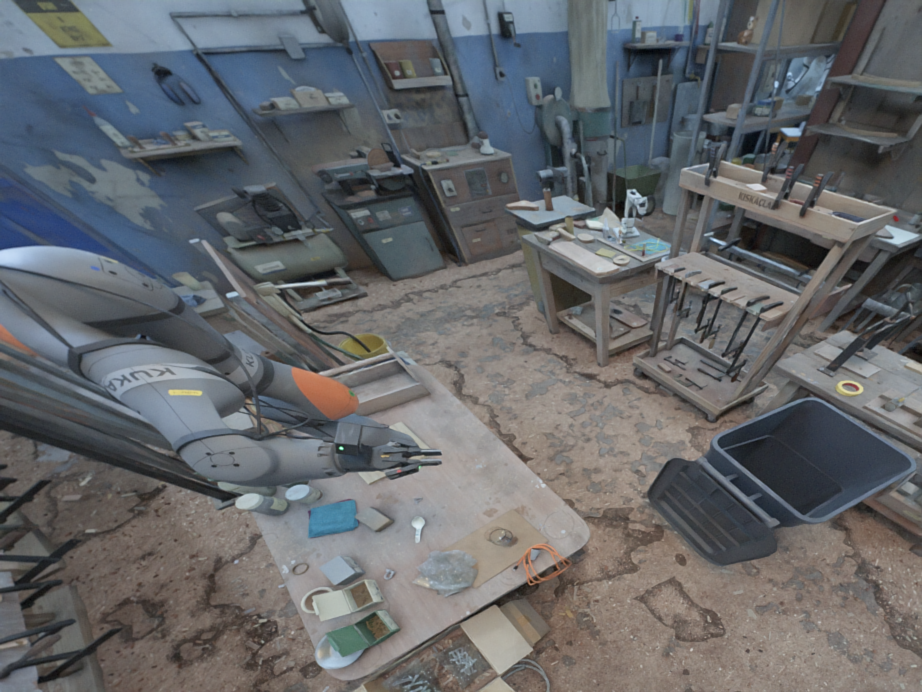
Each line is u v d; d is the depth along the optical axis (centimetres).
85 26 176.3
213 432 48.0
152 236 246.6
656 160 387.4
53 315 44.8
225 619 156.7
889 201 242.7
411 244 300.4
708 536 150.5
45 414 123.9
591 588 166.5
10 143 191.2
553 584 167.3
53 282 43.2
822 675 147.1
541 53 275.6
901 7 185.9
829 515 99.6
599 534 181.4
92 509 187.0
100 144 206.0
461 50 251.6
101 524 182.2
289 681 143.6
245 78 213.6
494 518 109.3
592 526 184.3
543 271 221.9
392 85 241.7
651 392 243.3
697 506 141.1
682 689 143.6
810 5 188.5
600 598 163.9
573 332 282.0
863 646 153.6
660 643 153.3
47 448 209.7
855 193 252.8
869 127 225.0
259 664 146.9
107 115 199.6
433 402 137.7
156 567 168.9
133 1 177.6
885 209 112.2
